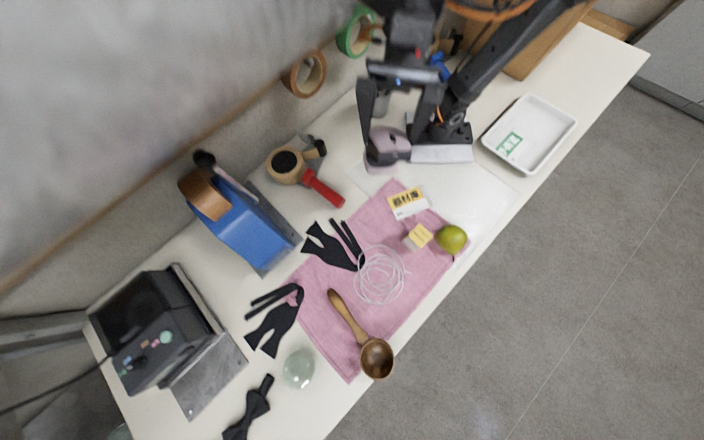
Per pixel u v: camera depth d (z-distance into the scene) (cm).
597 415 105.0
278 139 66.0
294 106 61.5
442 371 114.4
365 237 57.9
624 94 157.7
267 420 47.3
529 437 104.2
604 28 153.2
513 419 106.6
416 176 62.3
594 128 151.1
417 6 26.2
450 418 108.3
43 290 46.4
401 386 113.5
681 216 129.9
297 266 56.8
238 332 52.9
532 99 65.7
